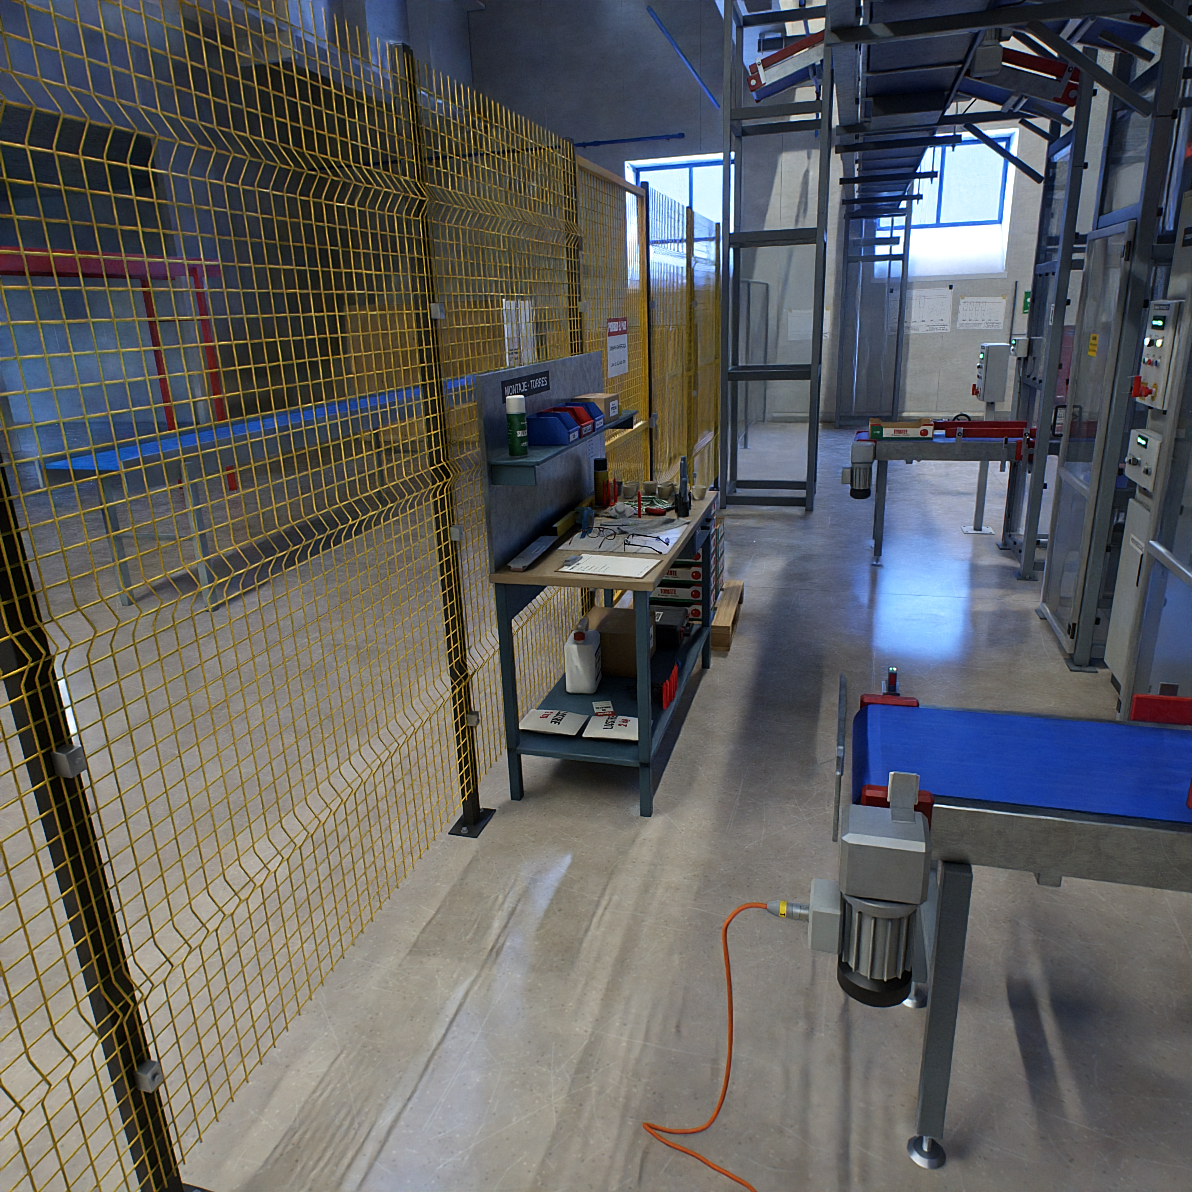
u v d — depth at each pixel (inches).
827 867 109.94
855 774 69.89
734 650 179.83
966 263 471.01
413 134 94.82
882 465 224.43
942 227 486.89
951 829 63.49
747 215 488.68
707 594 166.51
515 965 95.46
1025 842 62.23
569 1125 76.49
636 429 202.09
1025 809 62.30
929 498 308.28
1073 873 61.94
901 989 62.36
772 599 209.80
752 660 174.46
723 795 126.94
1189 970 91.17
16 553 51.74
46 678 54.16
